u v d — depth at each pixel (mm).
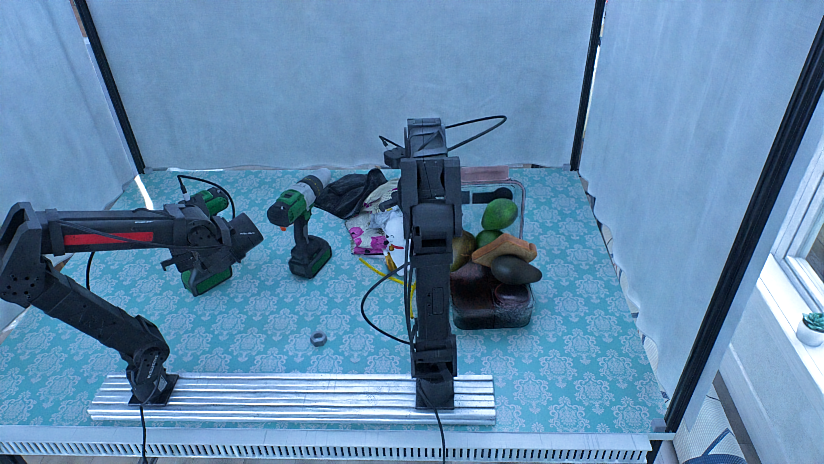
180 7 1482
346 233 1489
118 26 1518
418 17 1484
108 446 1026
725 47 837
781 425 1820
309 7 1484
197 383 1072
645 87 1197
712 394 2030
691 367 891
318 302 1284
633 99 1272
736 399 2081
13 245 758
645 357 1132
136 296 1316
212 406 1036
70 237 810
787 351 1771
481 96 1598
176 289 1331
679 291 1029
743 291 817
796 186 691
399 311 1254
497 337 1185
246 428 1028
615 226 1417
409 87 1598
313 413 1014
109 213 863
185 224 905
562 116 1628
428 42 1528
